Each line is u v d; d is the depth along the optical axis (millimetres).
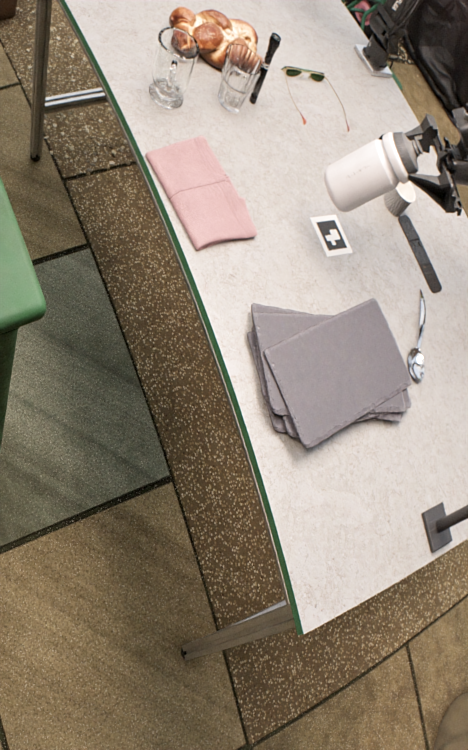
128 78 1024
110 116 1821
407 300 958
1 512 1616
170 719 1538
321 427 873
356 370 889
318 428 873
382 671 1549
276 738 1527
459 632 1562
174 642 1567
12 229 734
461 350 946
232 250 962
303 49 1063
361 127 1028
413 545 886
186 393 1667
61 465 1635
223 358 932
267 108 1022
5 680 1555
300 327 904
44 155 1791
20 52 1871
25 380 1670
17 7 1913
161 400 1663
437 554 883
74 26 1072
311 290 954
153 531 1610
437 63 1839
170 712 1541
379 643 1560
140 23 1054
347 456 908
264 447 909
